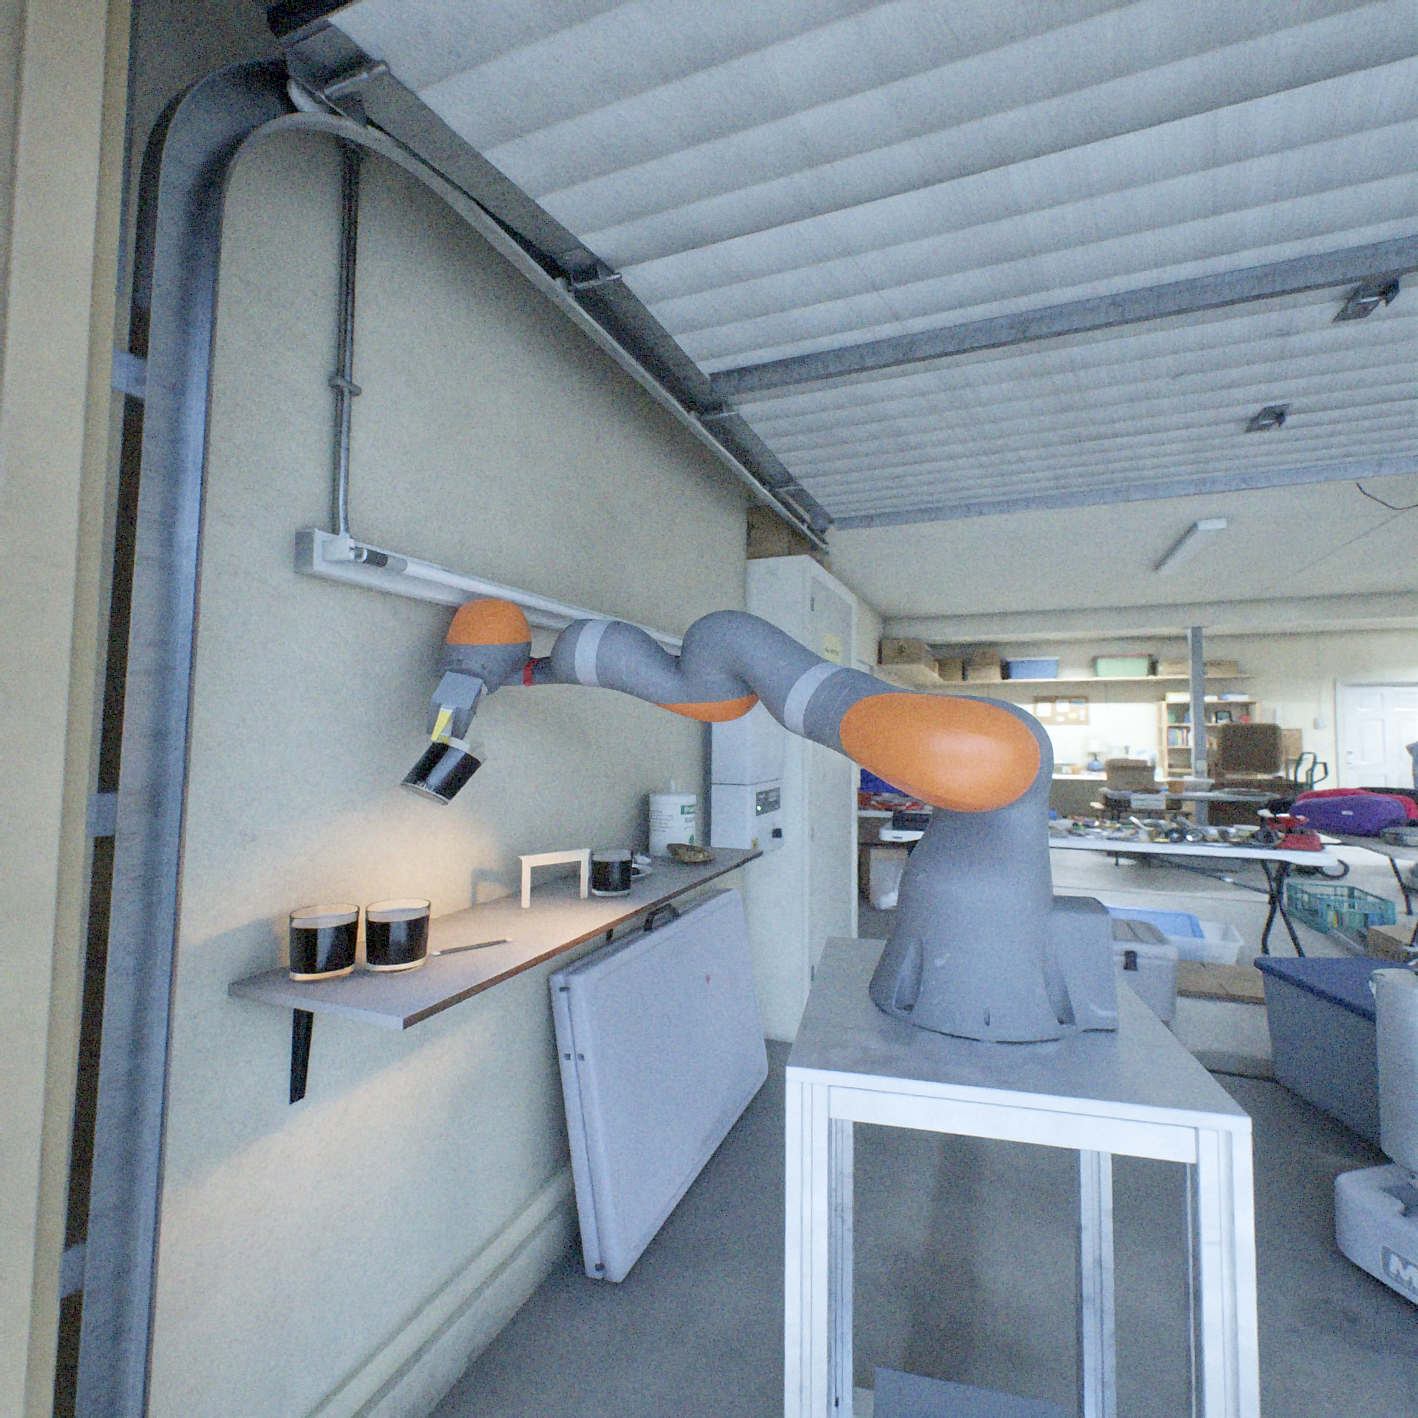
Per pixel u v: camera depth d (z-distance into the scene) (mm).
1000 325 1313
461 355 1279
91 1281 581
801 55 754
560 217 1021
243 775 905
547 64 750
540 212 1006
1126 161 946
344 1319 1028
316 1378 986
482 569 1320
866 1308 1333
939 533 4068
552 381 1533
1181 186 989
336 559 963
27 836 485
